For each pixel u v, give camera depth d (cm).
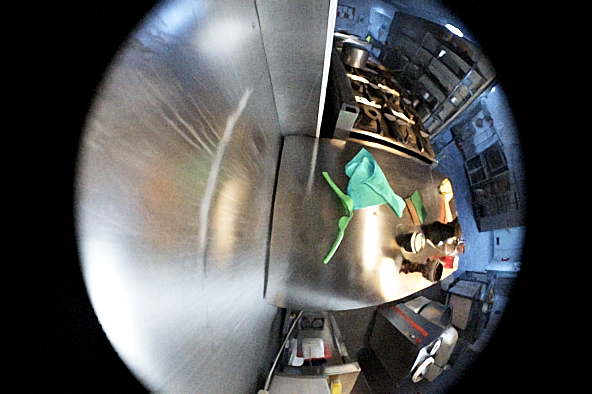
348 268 40.1
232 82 13.4
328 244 42.6
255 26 10.6
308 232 43.8
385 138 50.9
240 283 22.7
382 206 45.1
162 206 6.6
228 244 19.3
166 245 6.7
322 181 48.2
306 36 15.5
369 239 42.3
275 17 10.6
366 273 39.1
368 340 85.4
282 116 44.4
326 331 82.1
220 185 16.6
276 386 22.1
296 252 42.3
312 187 47.7
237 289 21.0
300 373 26.4
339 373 24.7
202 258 12.3
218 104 12.2
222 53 8.4
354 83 65.8
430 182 47.2
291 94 34.1
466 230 102.6
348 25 232.8
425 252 38.3
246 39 11.1
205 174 13.0
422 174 48.5
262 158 34.4
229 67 11.2
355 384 40.0
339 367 28.3
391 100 66.9
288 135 54.1
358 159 50.2
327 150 51.6
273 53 20.1
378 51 331.0
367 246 41.7
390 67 163.8
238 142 20.2
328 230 43.8
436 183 47.0
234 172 20.5
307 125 48.5
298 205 46.2
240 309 20.9
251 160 27.2
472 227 100.3
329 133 68.7
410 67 109.8
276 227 44.5
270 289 38.9
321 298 37.7
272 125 39.1
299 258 41.7
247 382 12.6
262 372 25.0
